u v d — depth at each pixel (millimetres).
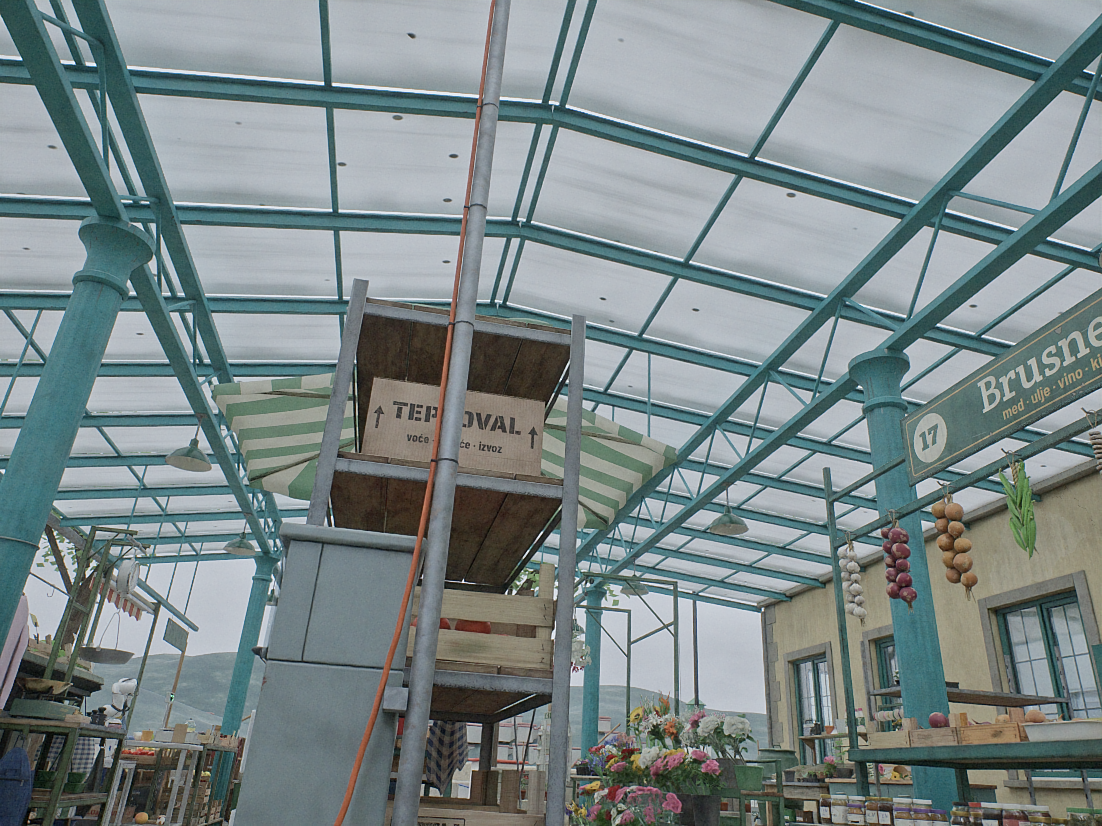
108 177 3782
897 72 4046
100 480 9130
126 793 6573
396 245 5615
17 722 3875
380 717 1142
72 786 4250
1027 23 3717
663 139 4590
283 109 4368
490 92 1609
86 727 4014
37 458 3518
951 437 3170
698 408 7638
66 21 3699
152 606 9498
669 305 6168
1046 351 2746
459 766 2405
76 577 4655
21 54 3097
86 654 4562
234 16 3807
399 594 1218
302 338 6665
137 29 3816
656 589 13611
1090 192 3455
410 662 1491
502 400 1798
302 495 4392
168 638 10243
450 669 1501
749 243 5385
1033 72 3775
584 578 8359
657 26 4001
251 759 1086
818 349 6430
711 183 4930
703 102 4384
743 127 4502
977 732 2906
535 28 4054
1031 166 4465
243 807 1061
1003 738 2784
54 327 6113
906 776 6982
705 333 6451
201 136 4485
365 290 1789
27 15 2930
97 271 3914
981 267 4000
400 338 1920
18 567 3368
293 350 6835
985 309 5669
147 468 8946
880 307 5819
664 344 6595
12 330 6090
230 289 5896
